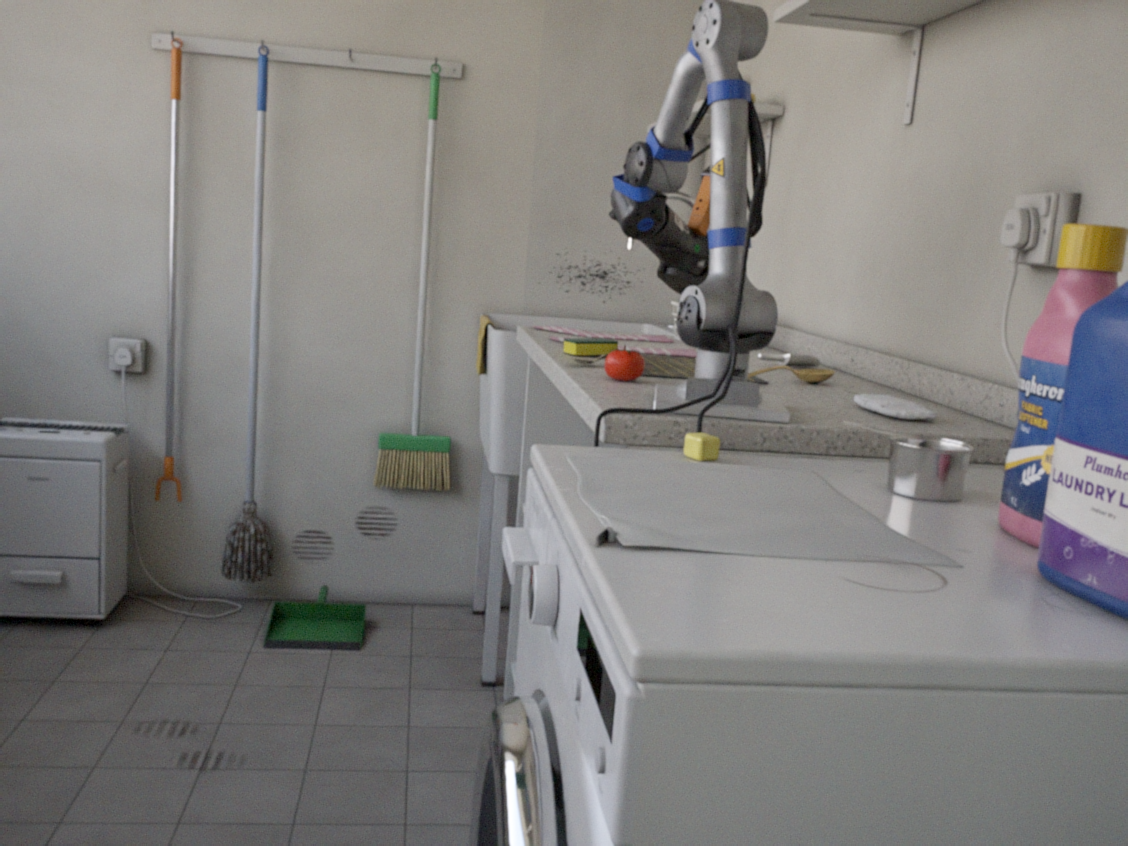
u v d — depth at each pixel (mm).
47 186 2834
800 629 655
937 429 1320
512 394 2492
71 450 2684
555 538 931
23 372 2906
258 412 3001
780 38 2426
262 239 2924
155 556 3034
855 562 812
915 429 1306
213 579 3066
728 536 856
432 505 3108
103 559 2740
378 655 2749
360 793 2074
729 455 1206
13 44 2766
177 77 2775
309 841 1900
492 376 2498
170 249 2848
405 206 2956
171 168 2814
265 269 2938
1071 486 770
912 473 1052
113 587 2834
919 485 1050
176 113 2792
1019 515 915
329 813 1995
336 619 2968
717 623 655
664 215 1527
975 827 649
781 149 2377
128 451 2908
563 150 2982
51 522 2708
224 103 2853
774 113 2368
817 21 1740
